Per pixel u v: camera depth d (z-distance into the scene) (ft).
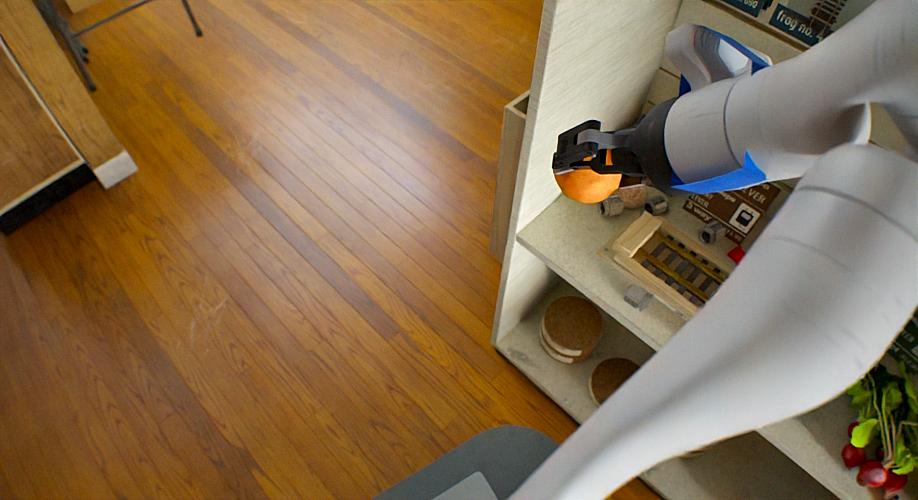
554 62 2.039
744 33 2.486
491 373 4.447
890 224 0.600
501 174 4.162
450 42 7.105
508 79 6.673
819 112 0.797
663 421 0.671
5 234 5.128
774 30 2.392
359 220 5.348
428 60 6.868
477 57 6.923
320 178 5.662
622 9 2.188
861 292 0.602
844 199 0.638
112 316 4.668
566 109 2.396
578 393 3.957
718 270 2.732
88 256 5.037
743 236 2.841
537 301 4.321
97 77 6.669
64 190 5.393
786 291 0.642
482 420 4.220
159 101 6.369
